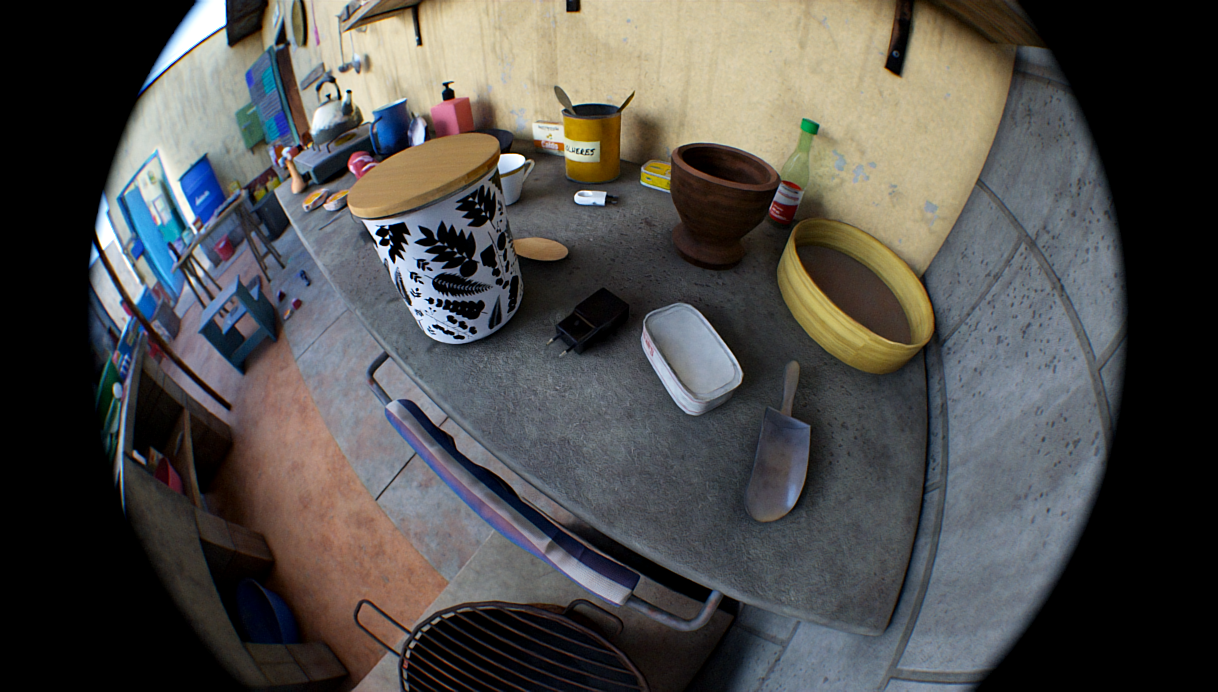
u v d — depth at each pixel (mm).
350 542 736
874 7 176
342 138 705
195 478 383
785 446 247
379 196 187
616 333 331
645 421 271
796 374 269
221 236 1881
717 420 270
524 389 289
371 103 952
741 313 350
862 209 407
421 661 209
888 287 386
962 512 129
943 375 258
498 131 638
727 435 261
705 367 276
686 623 177
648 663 354
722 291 372
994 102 128
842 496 213
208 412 728
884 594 141
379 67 766
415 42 619
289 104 1705
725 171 384
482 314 293
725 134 472
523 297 362
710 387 263
